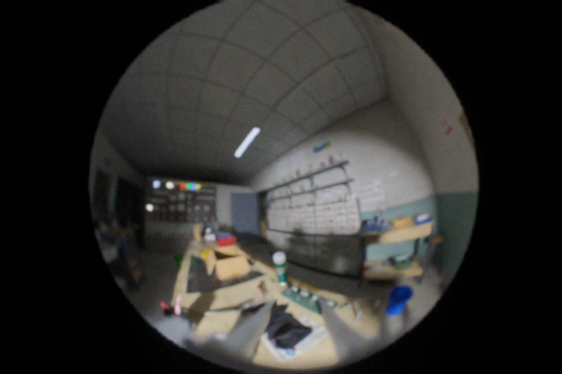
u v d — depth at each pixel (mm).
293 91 1110
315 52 522
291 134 2145
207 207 2862
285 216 2329
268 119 1654
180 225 2107
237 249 663
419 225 415
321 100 1281
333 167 1720
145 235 969
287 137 2240
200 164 2753
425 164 559
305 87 1062
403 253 648
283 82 978
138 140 725
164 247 1336
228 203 3488
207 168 3126
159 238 1316
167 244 1446
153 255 891
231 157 2755
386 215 1029
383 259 874
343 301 191
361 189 1378
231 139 2015
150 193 1523
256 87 1007
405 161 839
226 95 1012
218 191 3334
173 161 2121
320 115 1614
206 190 2975
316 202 1923
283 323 136
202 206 2774
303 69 782
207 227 1513
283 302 253
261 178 3760
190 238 2038
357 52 355
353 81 827
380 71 467
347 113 1498
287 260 1997
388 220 990
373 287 586
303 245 1727
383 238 724
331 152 1841
